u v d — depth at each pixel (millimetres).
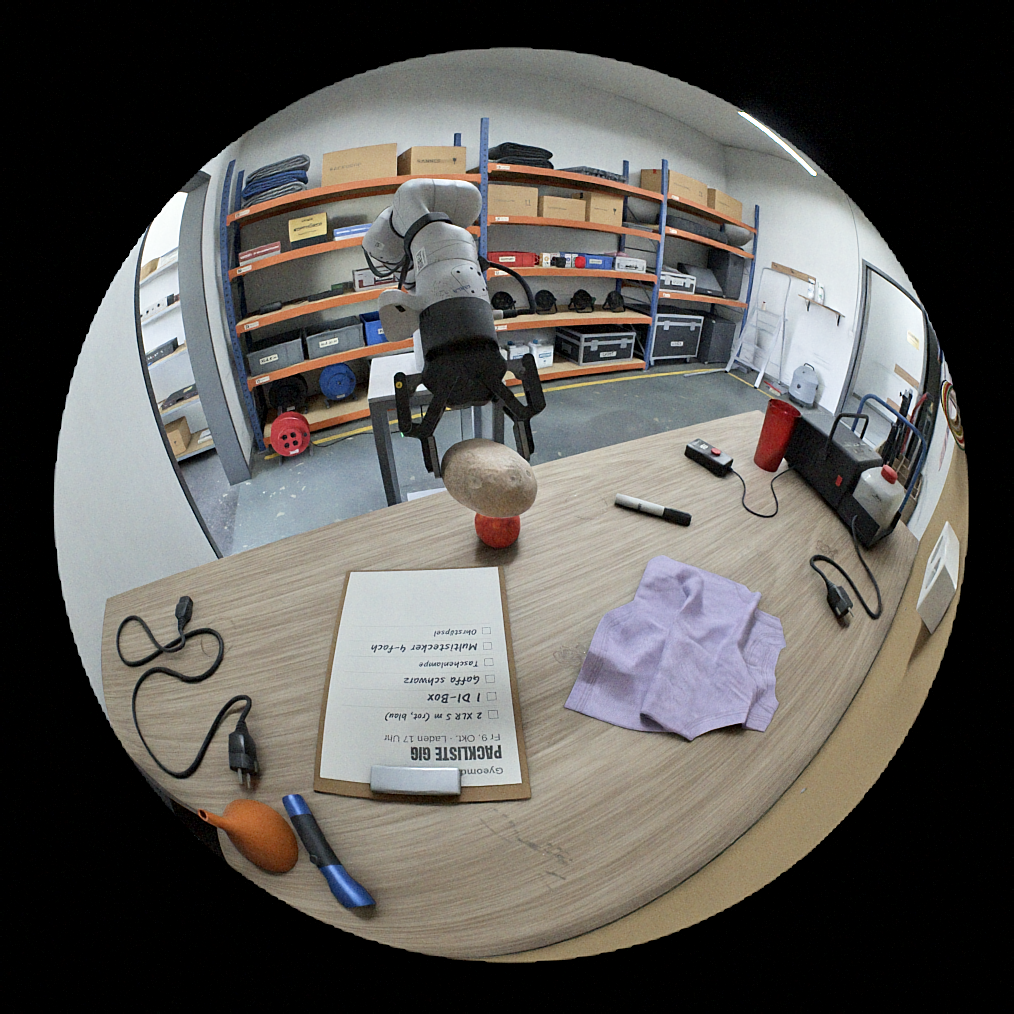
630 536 609
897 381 3397
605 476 734
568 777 330
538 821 292
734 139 2307
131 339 669
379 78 1271
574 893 221
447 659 436
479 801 307
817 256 2674
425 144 2059
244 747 289
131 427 727
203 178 781
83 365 345
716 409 3144
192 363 1604
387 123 1776
